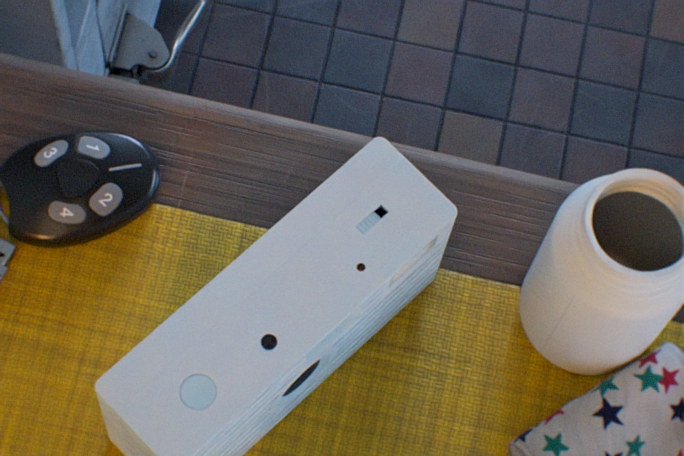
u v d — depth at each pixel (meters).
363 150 0.537
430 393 0.575
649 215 0.554
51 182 0.581
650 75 1.536
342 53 1.529
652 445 0.564
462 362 0.580
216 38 1.529
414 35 1.539
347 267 0.523
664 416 0.566
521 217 0.601
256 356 0.512
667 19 1.557
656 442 0.565
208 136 0.606
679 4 1.562
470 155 1.501
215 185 0.600
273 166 0.603
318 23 1.539
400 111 1.513
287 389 0.548
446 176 0.605
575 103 1.523
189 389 0.508
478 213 0.601
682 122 1.522
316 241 0.526
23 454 0.562
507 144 1.506
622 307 0.515
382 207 0.532
